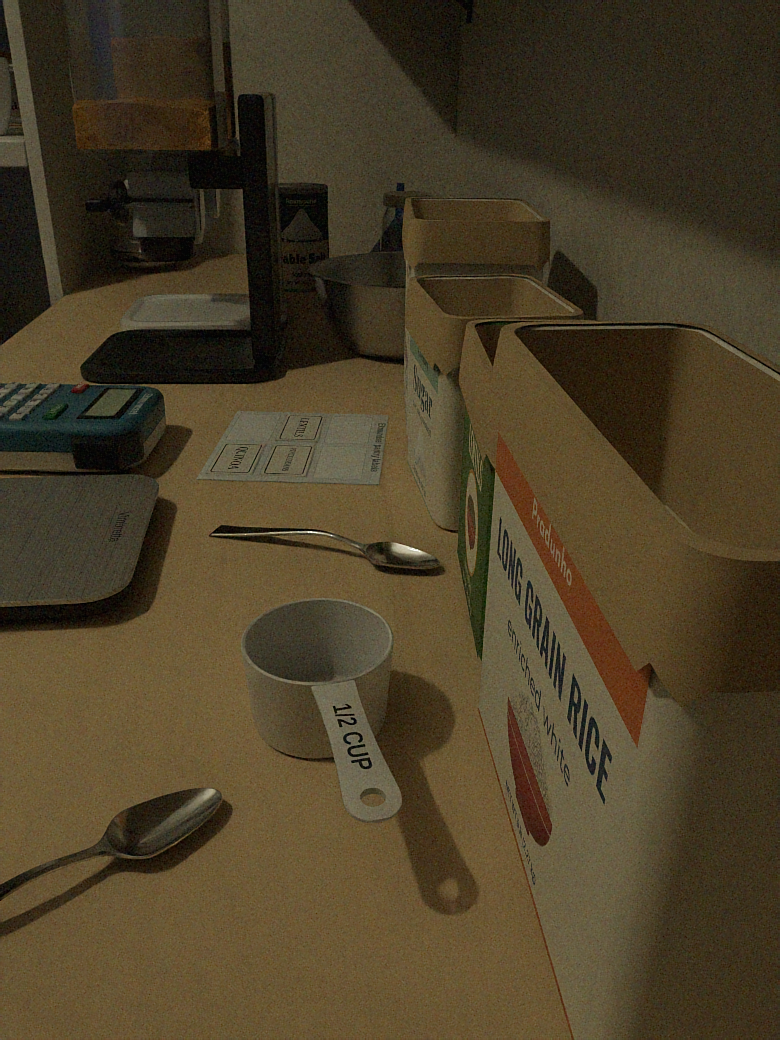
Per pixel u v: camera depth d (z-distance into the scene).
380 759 0.315
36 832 0.337
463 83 1.357
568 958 0.263
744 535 0.300
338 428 0.737
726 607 0.169
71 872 0.320
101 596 0.460
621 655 0.209
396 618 0.476
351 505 0.604
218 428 0.737
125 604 0.486
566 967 0.266
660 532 0.179
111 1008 0.273
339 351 0.957
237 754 0.378
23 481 0.589
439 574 0.520
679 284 0.514
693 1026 0.231
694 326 0.337
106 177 1.422
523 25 0.924
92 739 0.386
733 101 0.441
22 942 0.294
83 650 0.446
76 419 0.638
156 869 0.322
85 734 0.388
